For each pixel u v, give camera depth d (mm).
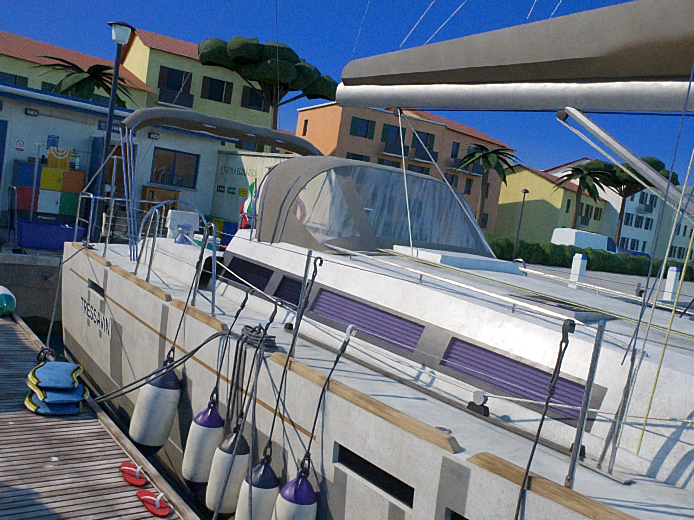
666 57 3722
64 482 2939
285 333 4328
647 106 3915
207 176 15076
